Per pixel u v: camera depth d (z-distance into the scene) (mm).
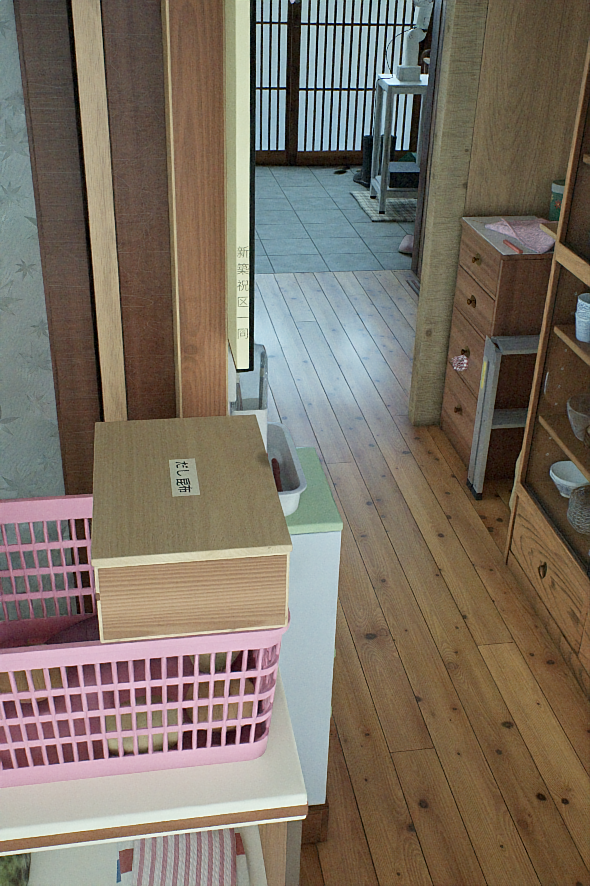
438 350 3525
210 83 1021
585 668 2410
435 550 2954
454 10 2975
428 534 3029
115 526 869
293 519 1651
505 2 2988
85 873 1210
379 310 4718
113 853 1236
